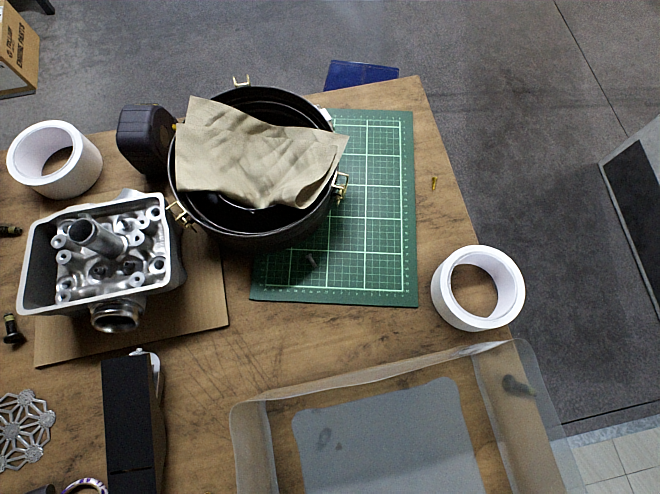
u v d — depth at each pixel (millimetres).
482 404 429
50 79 1698
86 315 457
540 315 1350
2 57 1500
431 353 447
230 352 448
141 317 456
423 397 431
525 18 1802
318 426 422
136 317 403
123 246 426
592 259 1416
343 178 520
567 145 1576
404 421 423
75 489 404
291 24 1796
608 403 1256
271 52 1742
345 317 461
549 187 1513
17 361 446
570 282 1388
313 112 477
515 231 1453
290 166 479
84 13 1825
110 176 525
